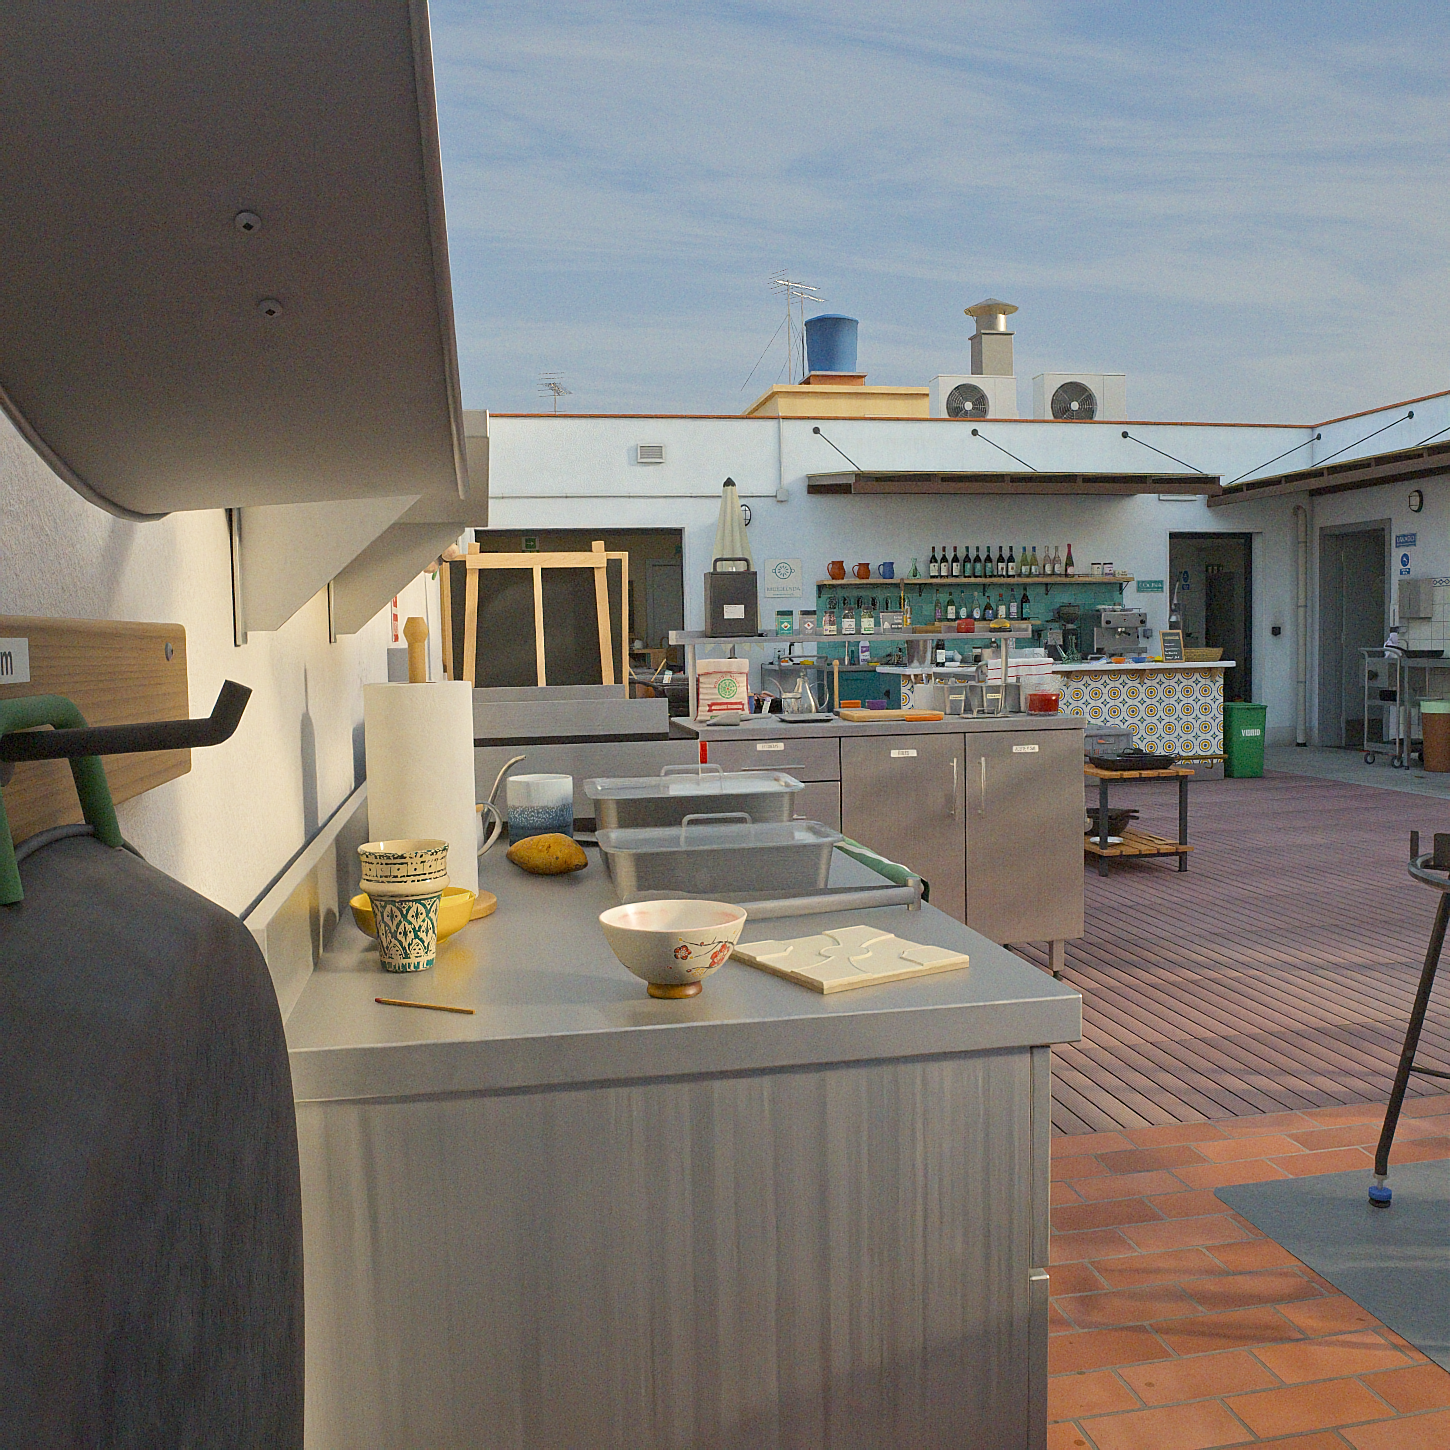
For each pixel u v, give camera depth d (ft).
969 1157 3.480
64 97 0.880
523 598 14.408
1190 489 36.234
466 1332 3.270
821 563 39.722
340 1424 3.227
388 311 1.111
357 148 0.957
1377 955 15.556
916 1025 3.394
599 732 6.337
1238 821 26.593
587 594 14.522
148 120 0.907
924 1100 3.447
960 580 39.569
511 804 5.628
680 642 15.121
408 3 0.873
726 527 37.828
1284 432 42.171
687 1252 3.358
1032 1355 3.559
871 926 4.335
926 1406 3.506
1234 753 34.057
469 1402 3.282
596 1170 3.302
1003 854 14.412
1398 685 35.382
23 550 1.827
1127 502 41.347
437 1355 3.260
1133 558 41.503
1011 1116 3.494
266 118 0.923
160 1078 1.337
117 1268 1.173
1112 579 40.577
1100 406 43.550
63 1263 1.036
